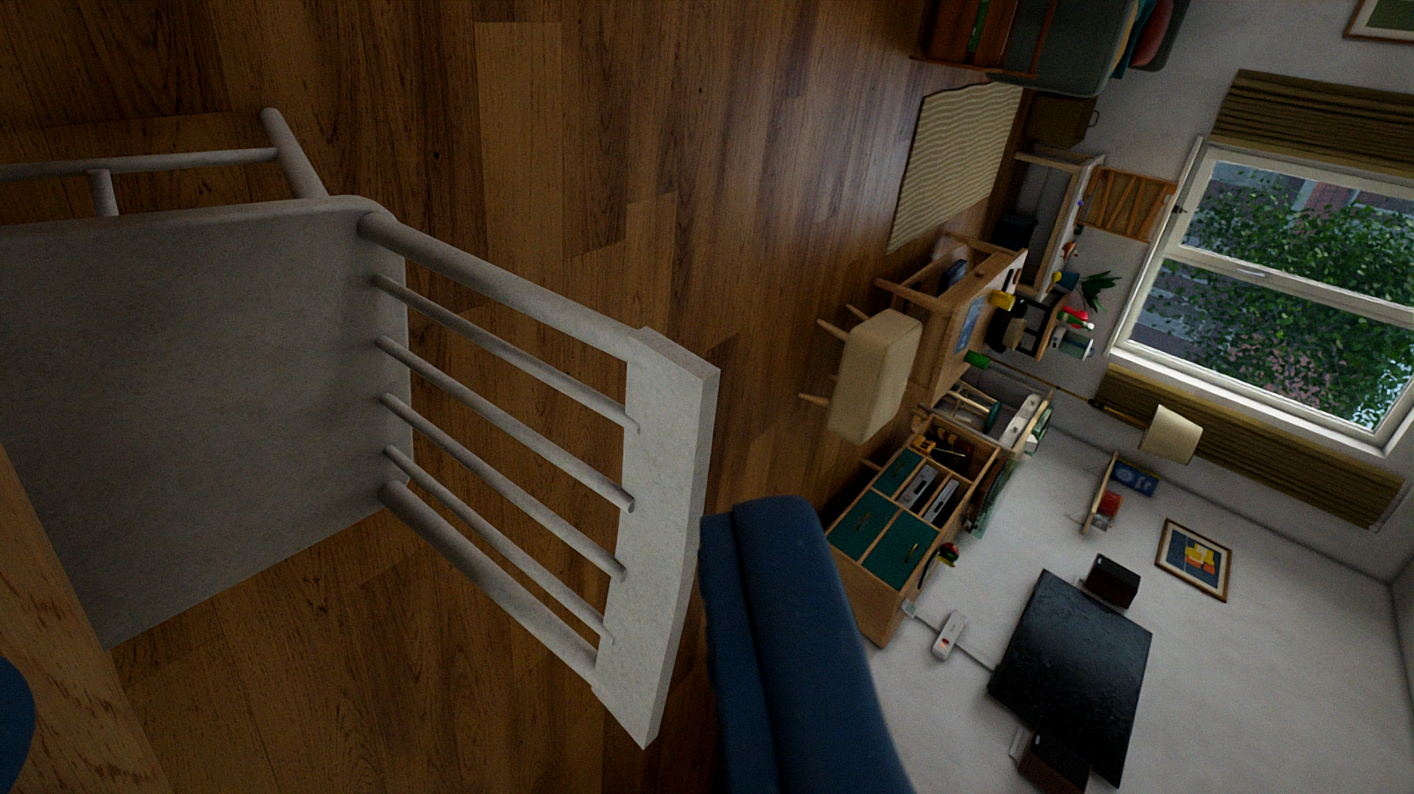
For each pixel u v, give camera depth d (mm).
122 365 506
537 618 618
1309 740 3004
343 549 1267
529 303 496
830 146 2228
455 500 664
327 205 586
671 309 1838
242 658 1180
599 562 536
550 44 1226
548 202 1357
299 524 672
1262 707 3128
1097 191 4199
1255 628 3528
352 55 968
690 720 3208
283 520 657
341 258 609
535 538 1726
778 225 2143
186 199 873
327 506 690
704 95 1622
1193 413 4243
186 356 538
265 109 898
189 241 511
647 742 549
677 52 1495
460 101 1126
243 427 594
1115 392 4520
